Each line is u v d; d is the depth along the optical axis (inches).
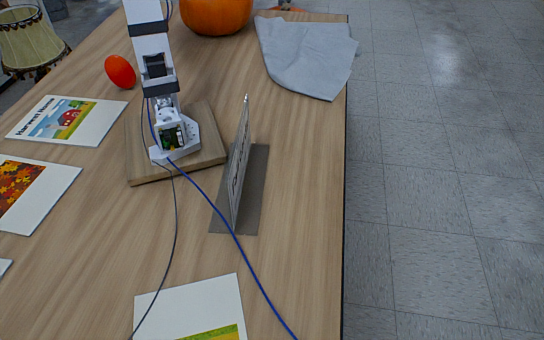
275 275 19.43
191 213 22.34
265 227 21.59
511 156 65.97
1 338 17.24
